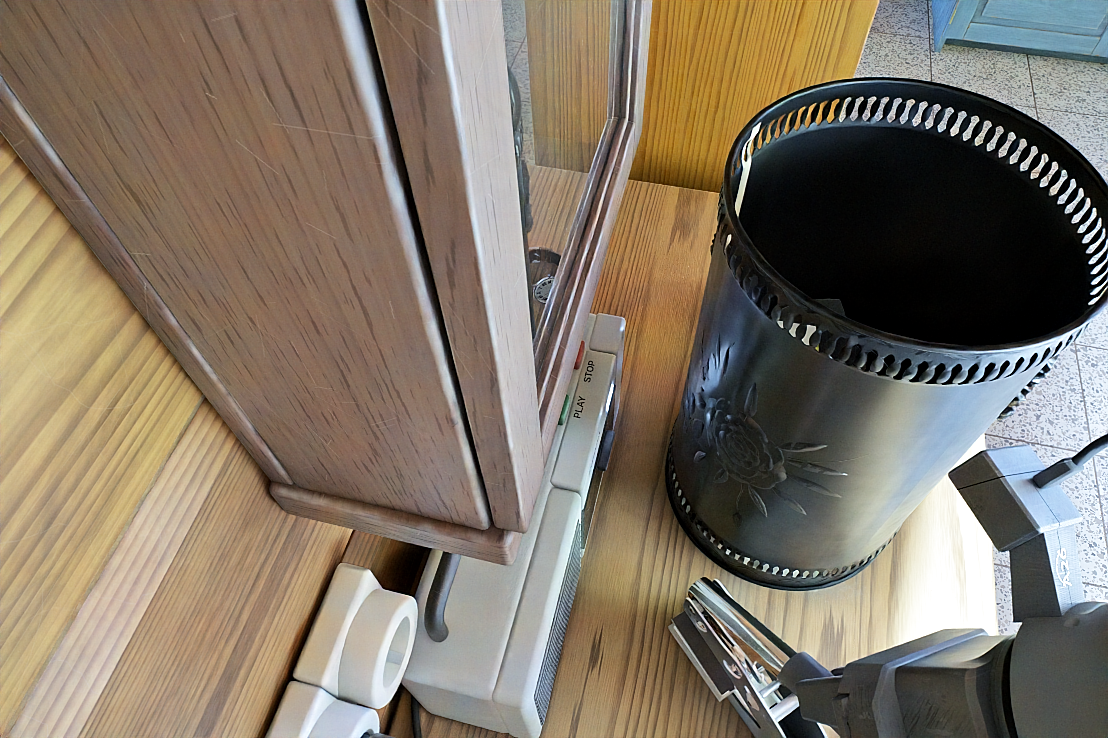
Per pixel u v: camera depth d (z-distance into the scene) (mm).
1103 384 1710
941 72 2369
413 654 469
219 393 269
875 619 613
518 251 206
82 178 184
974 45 2430
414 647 471
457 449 258
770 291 380
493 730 563
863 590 627
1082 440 1632
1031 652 319
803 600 624
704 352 494
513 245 199
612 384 597
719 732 569
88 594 251
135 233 198
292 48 136
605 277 826
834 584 627
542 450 315
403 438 262
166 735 300
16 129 174
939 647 386
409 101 141
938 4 2489
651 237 858
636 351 769
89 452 230
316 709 385
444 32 127
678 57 805
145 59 147
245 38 137
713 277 453
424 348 209
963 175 482
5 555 206
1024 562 336
